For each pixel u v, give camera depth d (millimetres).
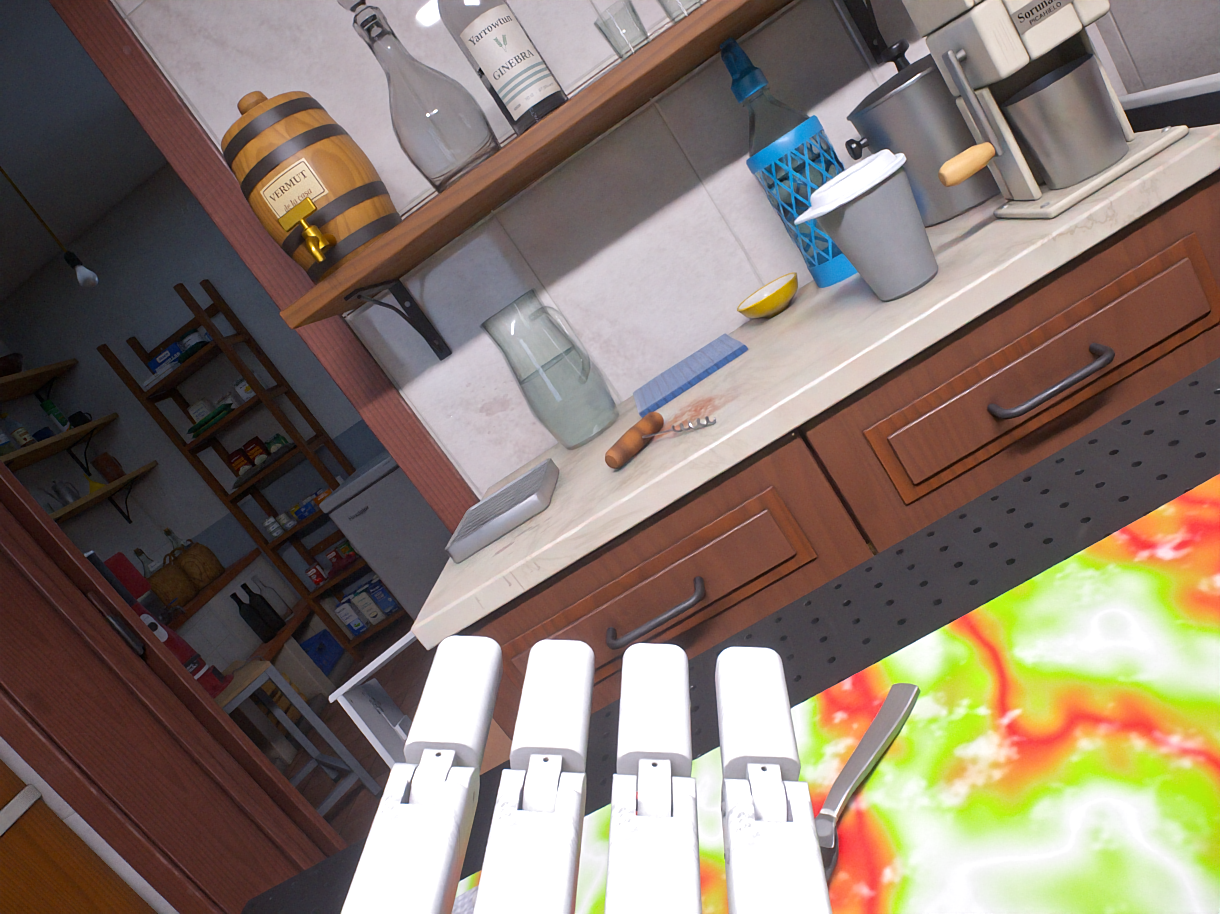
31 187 3120
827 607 552
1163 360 683
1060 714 360
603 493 769
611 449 794
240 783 1597
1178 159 624
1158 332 668
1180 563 393
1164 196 632
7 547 1409
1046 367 679
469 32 867
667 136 1017
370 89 1007
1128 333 669
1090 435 539
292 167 863
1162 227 651
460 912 479
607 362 1105
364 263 863
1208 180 639
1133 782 310
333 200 878
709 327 1088
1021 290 660
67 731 1334
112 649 1491
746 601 758
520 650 774
